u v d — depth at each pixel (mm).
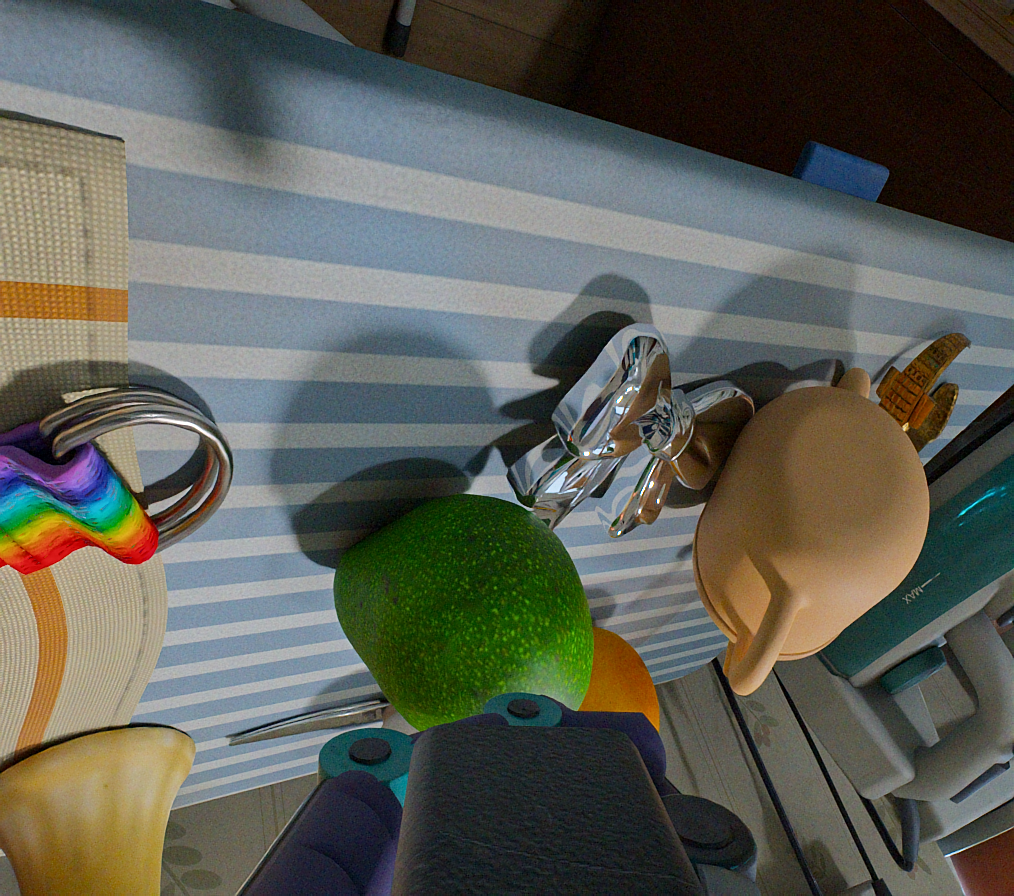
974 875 712
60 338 144
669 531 334
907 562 220
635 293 202
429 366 192
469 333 189
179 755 293
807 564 220
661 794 107
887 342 279
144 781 277
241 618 250
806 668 513
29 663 221
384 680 197
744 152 845
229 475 180
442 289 174
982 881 704
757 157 828
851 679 497
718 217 192
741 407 253
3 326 138
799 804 641
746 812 611
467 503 203
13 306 136
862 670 489
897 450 224
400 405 200
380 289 167
